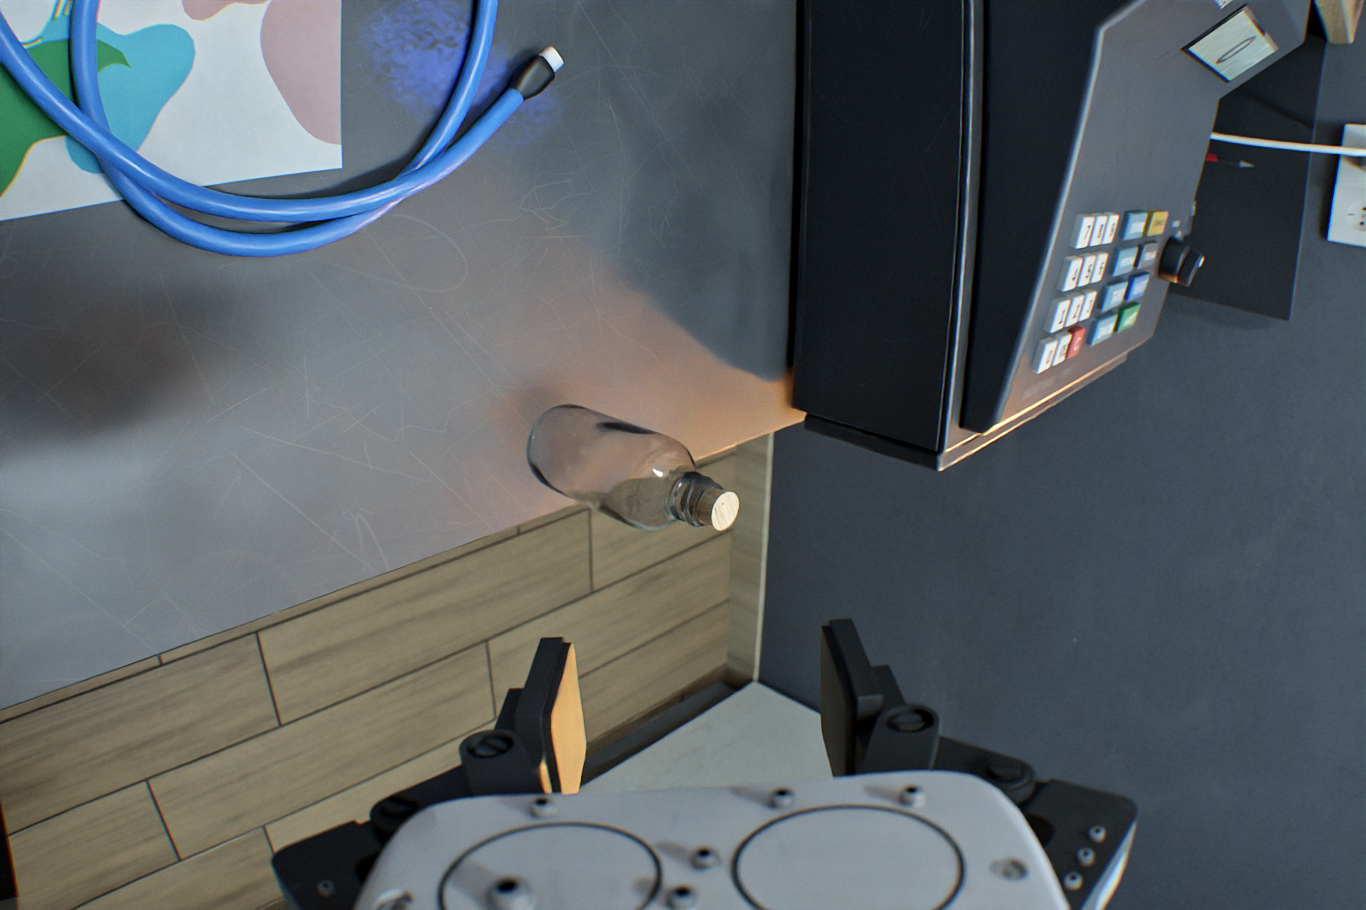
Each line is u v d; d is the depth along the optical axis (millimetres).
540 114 355
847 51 435
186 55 244
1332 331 946
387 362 336
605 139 384
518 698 191
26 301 228
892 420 476
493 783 149
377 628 1264
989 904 97
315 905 124
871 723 167
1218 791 1183
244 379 294
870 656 1664
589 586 1570
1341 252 913
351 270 314
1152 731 1261
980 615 1469
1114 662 1296
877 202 448
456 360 359
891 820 118
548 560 1483
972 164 408
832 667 185
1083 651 1335
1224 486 1110
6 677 245
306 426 317
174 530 286
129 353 259
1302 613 1046
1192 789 1218
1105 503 1260
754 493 1766
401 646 1304
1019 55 381
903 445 477
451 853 118
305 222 296
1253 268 977
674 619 1769
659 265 427
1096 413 1241
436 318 347
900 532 1552
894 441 482
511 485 396
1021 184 401
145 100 238
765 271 486
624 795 133
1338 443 969
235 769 1126
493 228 355
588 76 367
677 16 393
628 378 432
